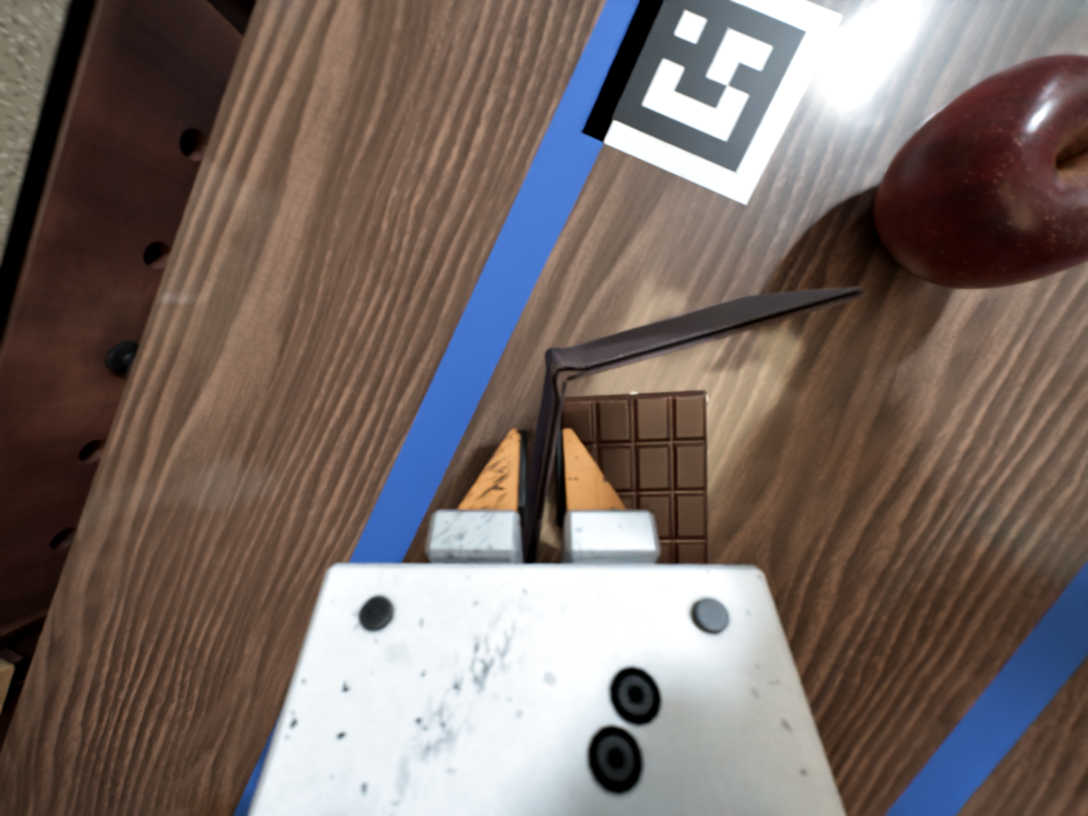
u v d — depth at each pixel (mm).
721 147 216
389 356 248
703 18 210
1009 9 196
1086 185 141
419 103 230
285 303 252
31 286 275
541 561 252
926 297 213
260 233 249
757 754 67
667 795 64
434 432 250
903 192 167
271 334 255
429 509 257
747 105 212
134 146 291
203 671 289
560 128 223
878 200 184
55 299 290
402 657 77
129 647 293
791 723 69
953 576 227
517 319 237
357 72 232
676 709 71
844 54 205
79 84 252
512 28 221
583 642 78
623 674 74
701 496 230
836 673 240
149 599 287
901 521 227
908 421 221
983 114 145
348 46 231
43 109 254
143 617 289
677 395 227
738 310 133
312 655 77
